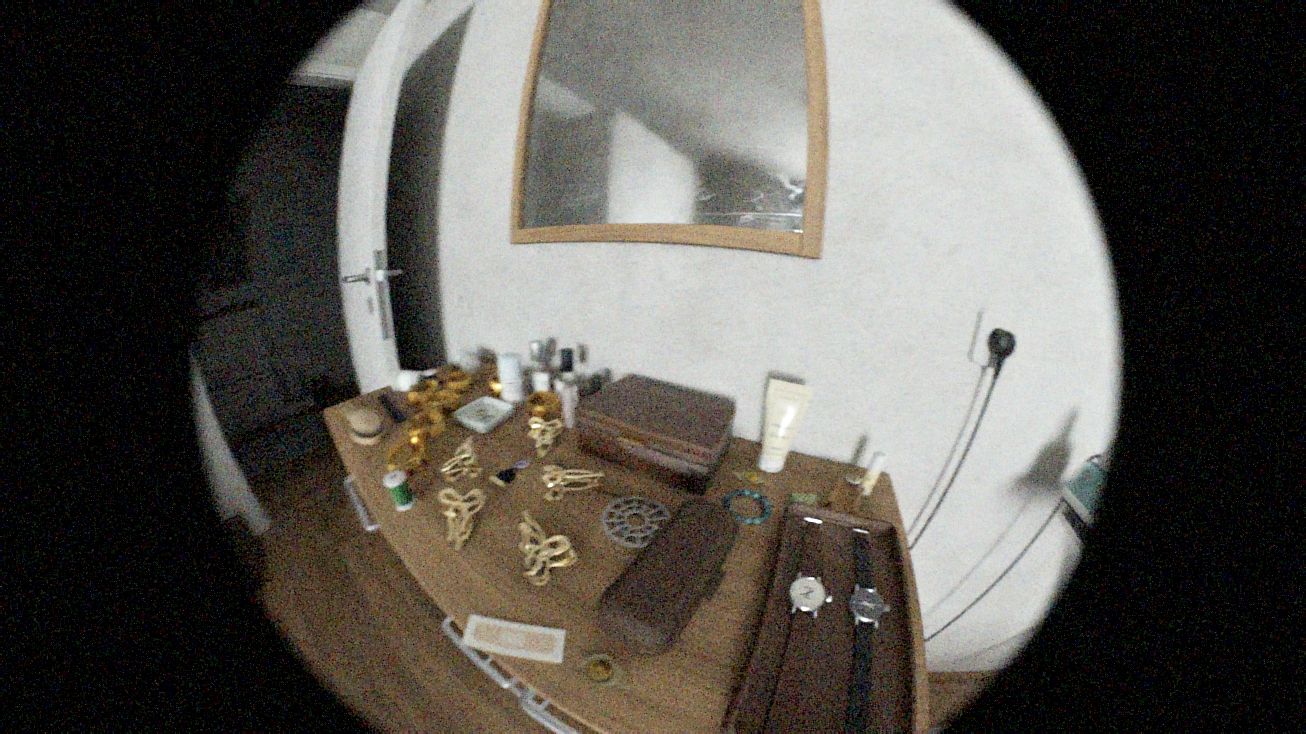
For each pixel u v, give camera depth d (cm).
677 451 35.5
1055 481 22.3
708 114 35.9
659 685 14.7
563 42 40.0
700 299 46.6
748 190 37.5
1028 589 24.6
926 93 21.4
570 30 38.4
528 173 52.7
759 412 47.3
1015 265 22.7
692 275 46.0
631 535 29.3
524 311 64.7
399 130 77.1
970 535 33.0
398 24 31.3
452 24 51.2
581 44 38.9
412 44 63.3
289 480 86.4
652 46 34.6
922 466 36.5
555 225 53.2
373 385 81.2
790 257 38.9
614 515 32.2
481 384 61.1
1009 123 15.9
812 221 34.2
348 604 52.0
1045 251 19.0
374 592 61.8
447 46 54.7
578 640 17.8
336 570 61.0
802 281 39.1
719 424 38.8
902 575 20.1
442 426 41.0
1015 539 27.5
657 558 22.0
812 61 25.9
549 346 63.9
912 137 25.3
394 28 32.7
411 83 67.9
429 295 85.4
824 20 23.2
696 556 22.3
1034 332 22.9
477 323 74.8
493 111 53.7
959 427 32.3
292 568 49.3
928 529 37.4
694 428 37.6
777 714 11.3
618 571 25.1
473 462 34.7
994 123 17.4
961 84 17.7
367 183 48.5
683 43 32.6
